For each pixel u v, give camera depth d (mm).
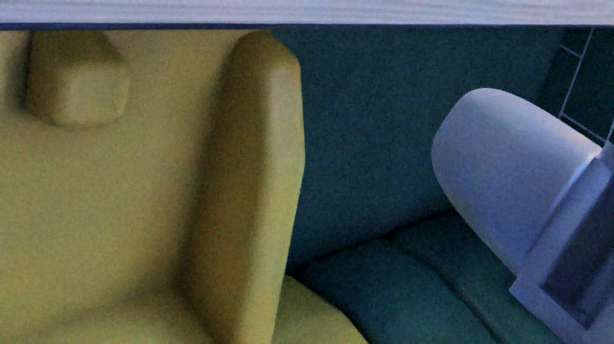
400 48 861
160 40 480
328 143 833
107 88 419
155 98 498
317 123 800
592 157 110
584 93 1241
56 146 454
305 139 796
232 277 564
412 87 921
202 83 525
